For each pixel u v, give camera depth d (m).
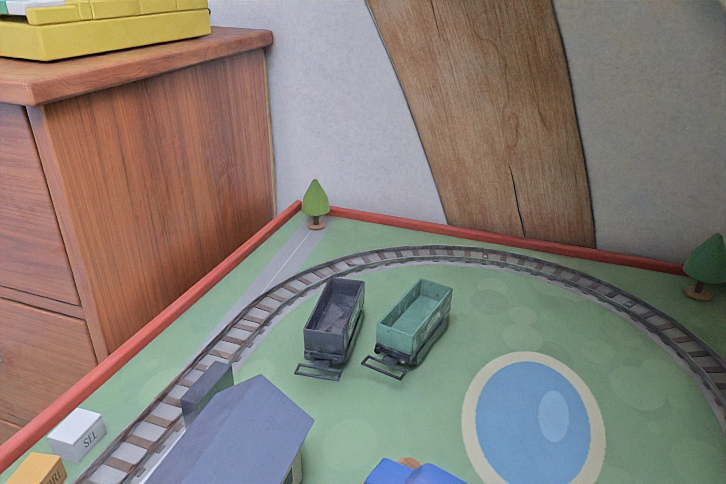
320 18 0.814
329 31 0.818
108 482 0.448
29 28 0.515
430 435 0.501
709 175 0.727
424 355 0.603
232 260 0.761
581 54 0.716
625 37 0.690
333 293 0.646
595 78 0.723
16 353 0.699
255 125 0.856
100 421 0.485
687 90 0.692
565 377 0.575
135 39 0.619
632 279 0.757
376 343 0.569
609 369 0.587
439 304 0.592
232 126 0.794
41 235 0.574
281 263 0.780
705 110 0.695
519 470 0.468
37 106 0.493
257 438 0.383
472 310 0.683
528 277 0.757
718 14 0.647
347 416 0.520
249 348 0.605
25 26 0.517
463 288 0.729
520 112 0.770
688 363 0.595
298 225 0.893
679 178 0.742
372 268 0.766
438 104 0.804
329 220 0.912
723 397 0.539
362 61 0.821
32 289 0.623
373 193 0.916
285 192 0.978
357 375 0.572
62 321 0.631
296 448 0.398
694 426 0.517
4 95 0.474
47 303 0.629
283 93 0.891
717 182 0.728
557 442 0.496
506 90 0.763
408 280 0.745
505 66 0.750
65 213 0.545
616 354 0.610
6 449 0.462
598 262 0.799
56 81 0.485
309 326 0.560
